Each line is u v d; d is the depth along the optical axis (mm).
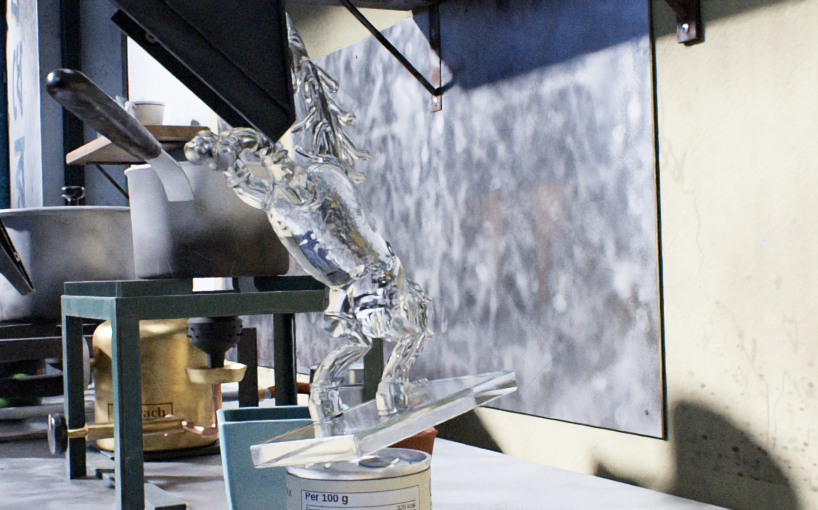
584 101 1113
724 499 961
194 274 983
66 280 1378
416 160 1425
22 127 4087
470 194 1310
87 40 3840
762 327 917
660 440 1032
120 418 900
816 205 865
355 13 1329
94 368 1200
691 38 974
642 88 1035
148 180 995
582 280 1123
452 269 1351
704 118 971
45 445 1307
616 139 1070
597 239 1100
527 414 1224
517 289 1227
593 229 1105
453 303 1351
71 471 1080
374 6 1402
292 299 962
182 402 1179
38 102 3790
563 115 1144
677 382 1010
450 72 1344
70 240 1380
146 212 999
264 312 952
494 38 1256
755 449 927
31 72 3895
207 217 981
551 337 1172
